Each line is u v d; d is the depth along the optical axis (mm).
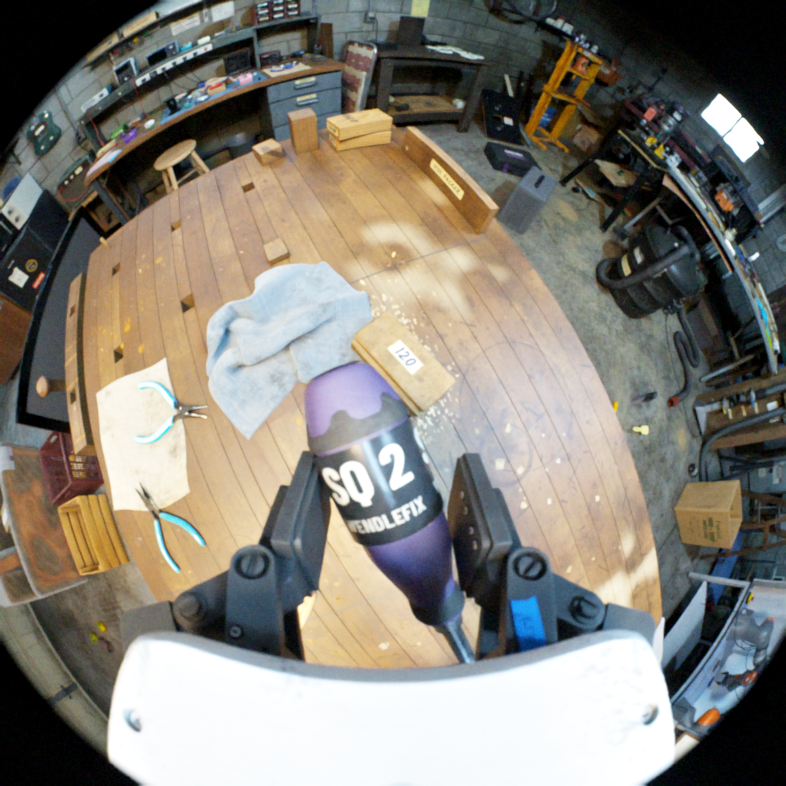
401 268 381
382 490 79
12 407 883
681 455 1383
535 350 379
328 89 1021
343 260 376
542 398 366
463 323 374
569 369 380
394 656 281
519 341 379
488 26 781
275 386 333
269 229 377
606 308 1500
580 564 327
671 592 1175
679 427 1422
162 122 614
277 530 65
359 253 380
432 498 87
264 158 392
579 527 338
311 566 73
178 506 291
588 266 1554
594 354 1414
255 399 328
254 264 363
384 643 285
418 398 313
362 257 379
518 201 1313
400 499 80
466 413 351
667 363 1507
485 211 362
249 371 332
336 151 428
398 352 320
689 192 754
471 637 295
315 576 77
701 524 1041
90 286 327
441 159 370
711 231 817
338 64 782
